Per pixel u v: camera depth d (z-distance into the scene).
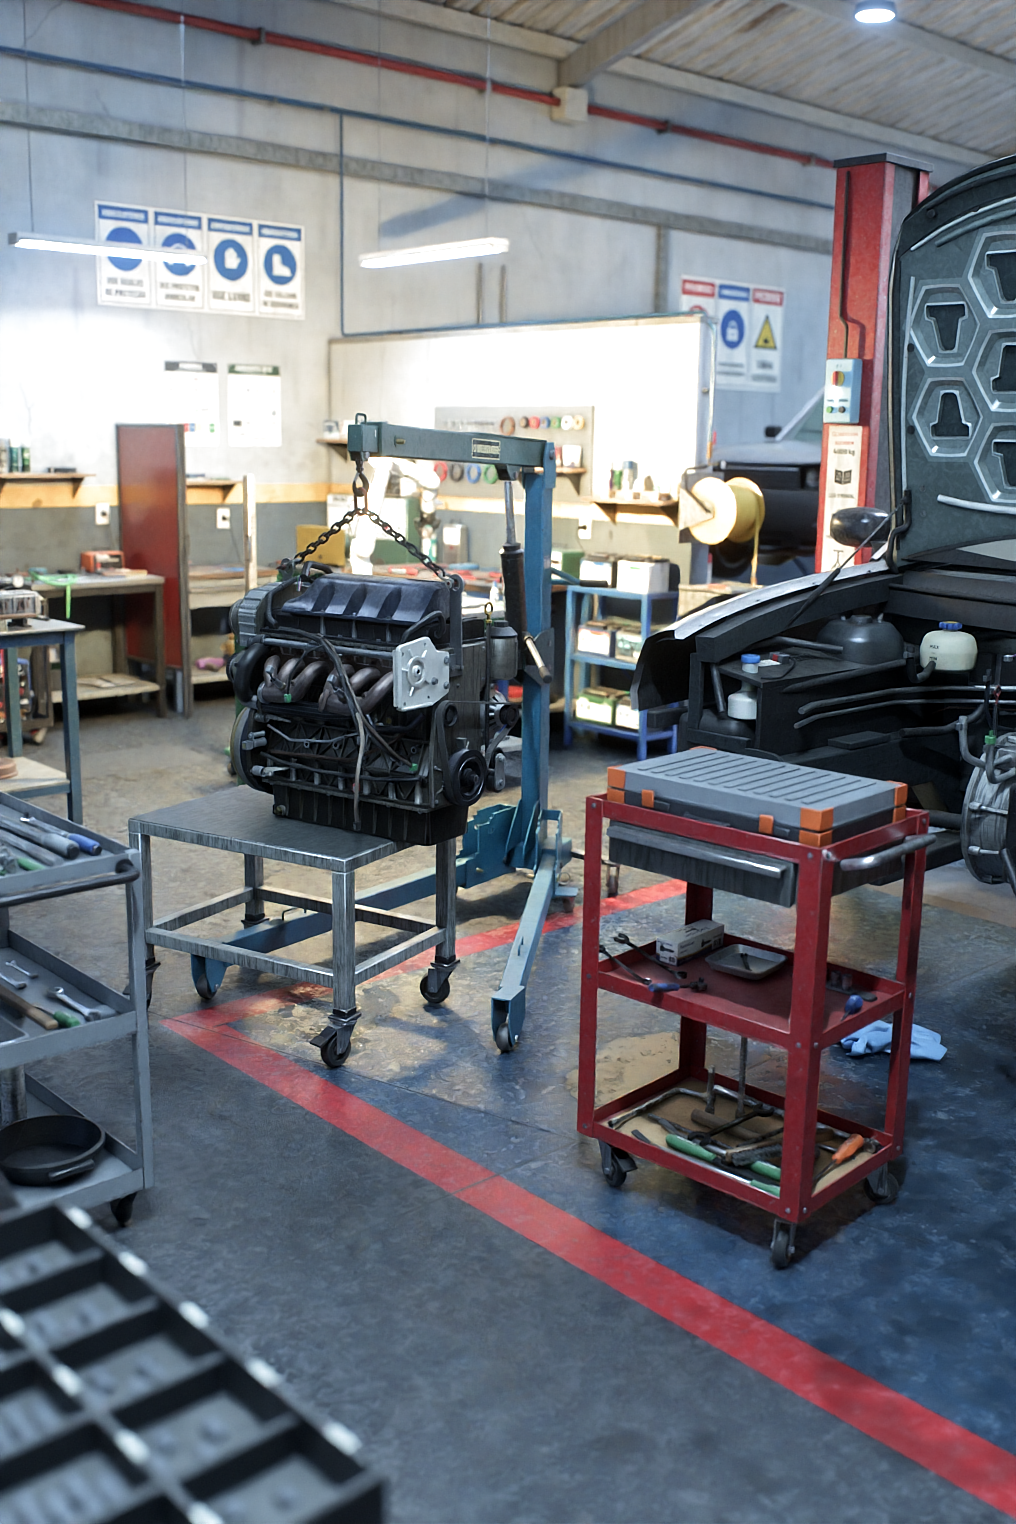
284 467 9.998
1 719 8.055
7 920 3.583
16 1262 1.518
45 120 8.460
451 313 10.733
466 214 10.675
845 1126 3.437
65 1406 1.269
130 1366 1.351
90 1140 3.326
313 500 10.200
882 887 5.770
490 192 10.726
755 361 13.084
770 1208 3.088
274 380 9.830
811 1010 2.943
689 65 11.766
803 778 3.194
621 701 8.129
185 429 9.449
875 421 5.664
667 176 11.895
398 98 10.117
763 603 4.542
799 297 13.357
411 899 5.216
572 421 8.419
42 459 8.845
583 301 11.586
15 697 6.800
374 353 9.720
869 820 3.070
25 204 8.516
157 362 9.243
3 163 8.390
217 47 9.154
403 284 10.405
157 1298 1.392
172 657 8.983
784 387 13.421
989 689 4.223
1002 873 3.744
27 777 6.462
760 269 12.935
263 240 9.596
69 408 8.905
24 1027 3.107
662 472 8.021
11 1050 2.913
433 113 10.333
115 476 9.181
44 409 8.801
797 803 2.983
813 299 13.496
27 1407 1.290
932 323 4.395
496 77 10.650
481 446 4.804
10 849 3.082
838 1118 3.447
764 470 9.776
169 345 9.279
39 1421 1.264
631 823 3.199
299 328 9.895
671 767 3.280
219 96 9.220
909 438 4.546
